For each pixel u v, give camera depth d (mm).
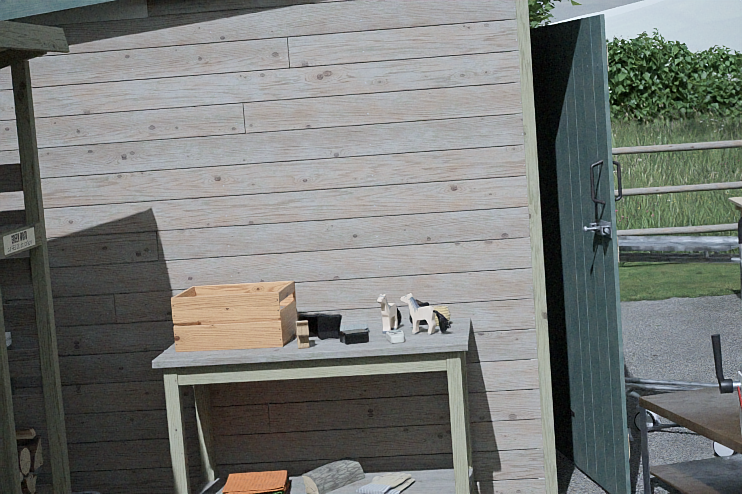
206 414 5570
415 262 5509
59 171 5589
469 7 5380
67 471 4967
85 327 5654
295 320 5395
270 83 5479
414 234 5498
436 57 5415
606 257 5518
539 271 5470
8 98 5574
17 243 4613
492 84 5420
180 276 5596
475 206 5465
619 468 5594
